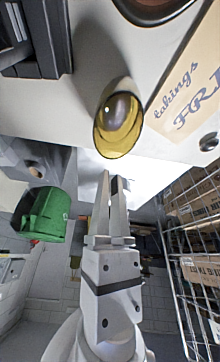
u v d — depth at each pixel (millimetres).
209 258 554
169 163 330
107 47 115
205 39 101
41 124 193
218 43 102
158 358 1352
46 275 2100
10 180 712
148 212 1827
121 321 84
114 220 129
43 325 1697
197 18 97
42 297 1941
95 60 123
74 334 114
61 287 2037
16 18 77
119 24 103
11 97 162
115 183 133
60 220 1309
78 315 151
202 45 104
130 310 90
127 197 427
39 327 1643
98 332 73
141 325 1871
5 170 614
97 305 76
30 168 534
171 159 229
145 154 225
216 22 94
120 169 374
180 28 101
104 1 94
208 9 90
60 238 1229
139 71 127
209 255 608
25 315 1779
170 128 170
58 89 149
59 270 2162
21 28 81
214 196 609
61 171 676
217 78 121
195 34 99
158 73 127
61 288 1992
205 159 220
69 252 2295
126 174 393
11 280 1283
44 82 144
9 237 1252
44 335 1502
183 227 781
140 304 97
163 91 134
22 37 84
